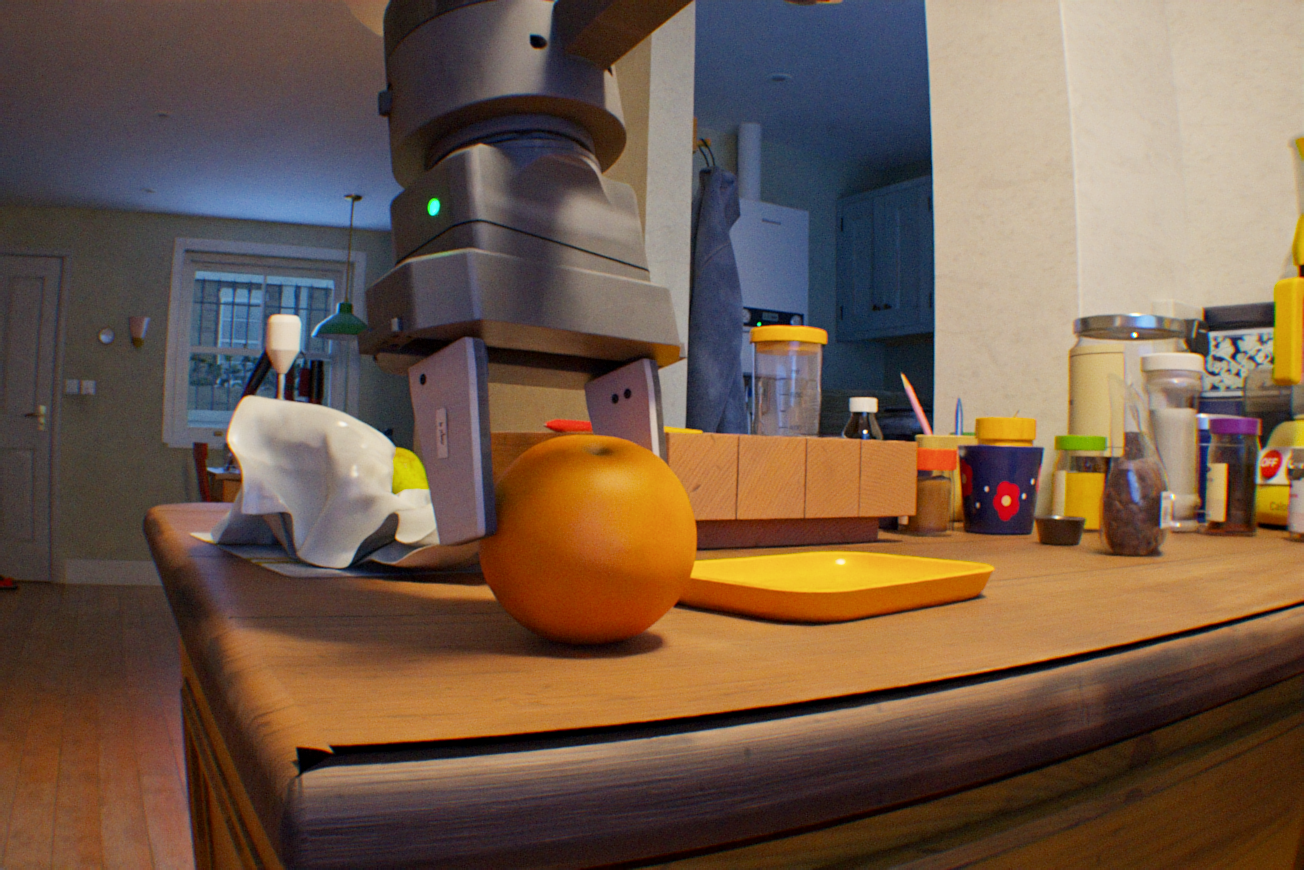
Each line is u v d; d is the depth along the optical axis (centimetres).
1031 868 31.8
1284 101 113.9
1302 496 74.3
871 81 369.4
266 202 577.8
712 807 23.3
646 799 22.5
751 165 429.2
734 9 311.1
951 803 31.5
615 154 39.2
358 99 400.5
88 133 418.3
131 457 587.8
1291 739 42.5
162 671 373.1
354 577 47.5
